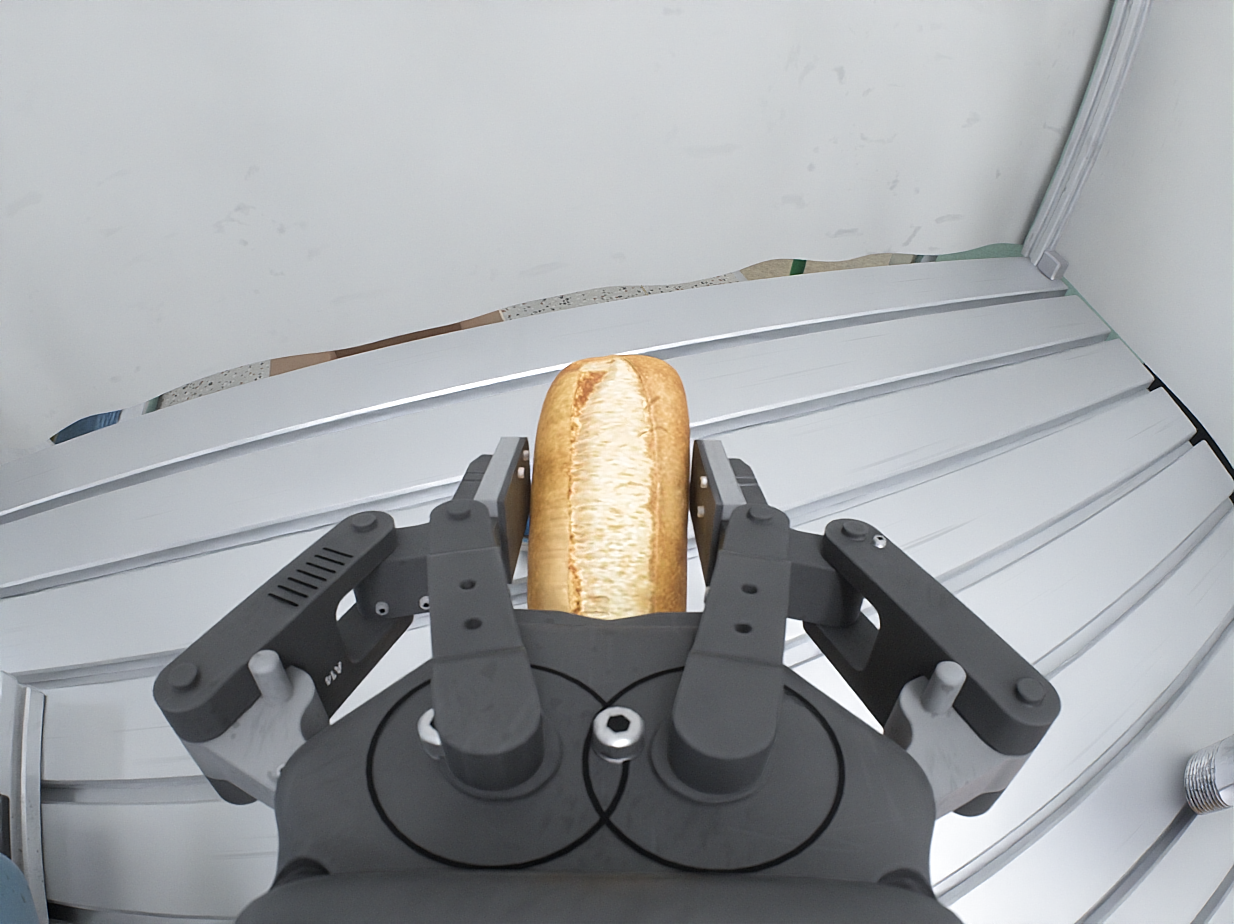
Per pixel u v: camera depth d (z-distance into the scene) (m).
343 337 0.288
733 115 0.255
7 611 0.179
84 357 0.231
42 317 0.203
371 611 0.107
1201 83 0.190
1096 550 0.219
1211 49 0.169
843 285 0.340
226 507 0.228
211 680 0.065
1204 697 0.163
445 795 0.056
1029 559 0.218
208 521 0.223
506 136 0.238
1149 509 0.233
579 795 0.057
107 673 0.182
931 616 0.082
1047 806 0.158
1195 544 0.230
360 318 0.283
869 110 0.272
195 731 0.061
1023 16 0.226
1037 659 0.188
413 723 0.065
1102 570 0.212
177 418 0.261
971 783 0.061
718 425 0.270
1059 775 0.156
